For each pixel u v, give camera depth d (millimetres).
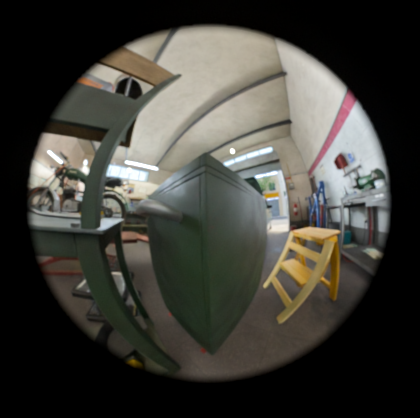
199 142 3596
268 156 2903
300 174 2221
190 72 615
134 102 71
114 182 835
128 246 1518
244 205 222
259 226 354
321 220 1060
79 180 395
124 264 243
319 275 151
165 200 219
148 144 3123
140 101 80
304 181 2120
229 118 2237
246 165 3606
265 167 3202
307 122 810
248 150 3825
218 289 115
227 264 141
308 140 1184
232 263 155
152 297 436
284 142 2536
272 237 2276
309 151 1388
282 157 2709
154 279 720
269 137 2809
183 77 727
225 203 153
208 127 2719
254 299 438
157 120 2009
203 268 113
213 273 112
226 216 151
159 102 1331
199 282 116
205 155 129
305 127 1003
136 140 2617
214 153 4496
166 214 134
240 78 732
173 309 221
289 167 2538
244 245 205
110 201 1767
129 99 65
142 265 953
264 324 171
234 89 1097
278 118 1701
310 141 1113
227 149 4123
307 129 970
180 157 4677
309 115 601
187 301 139
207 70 591
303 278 248
